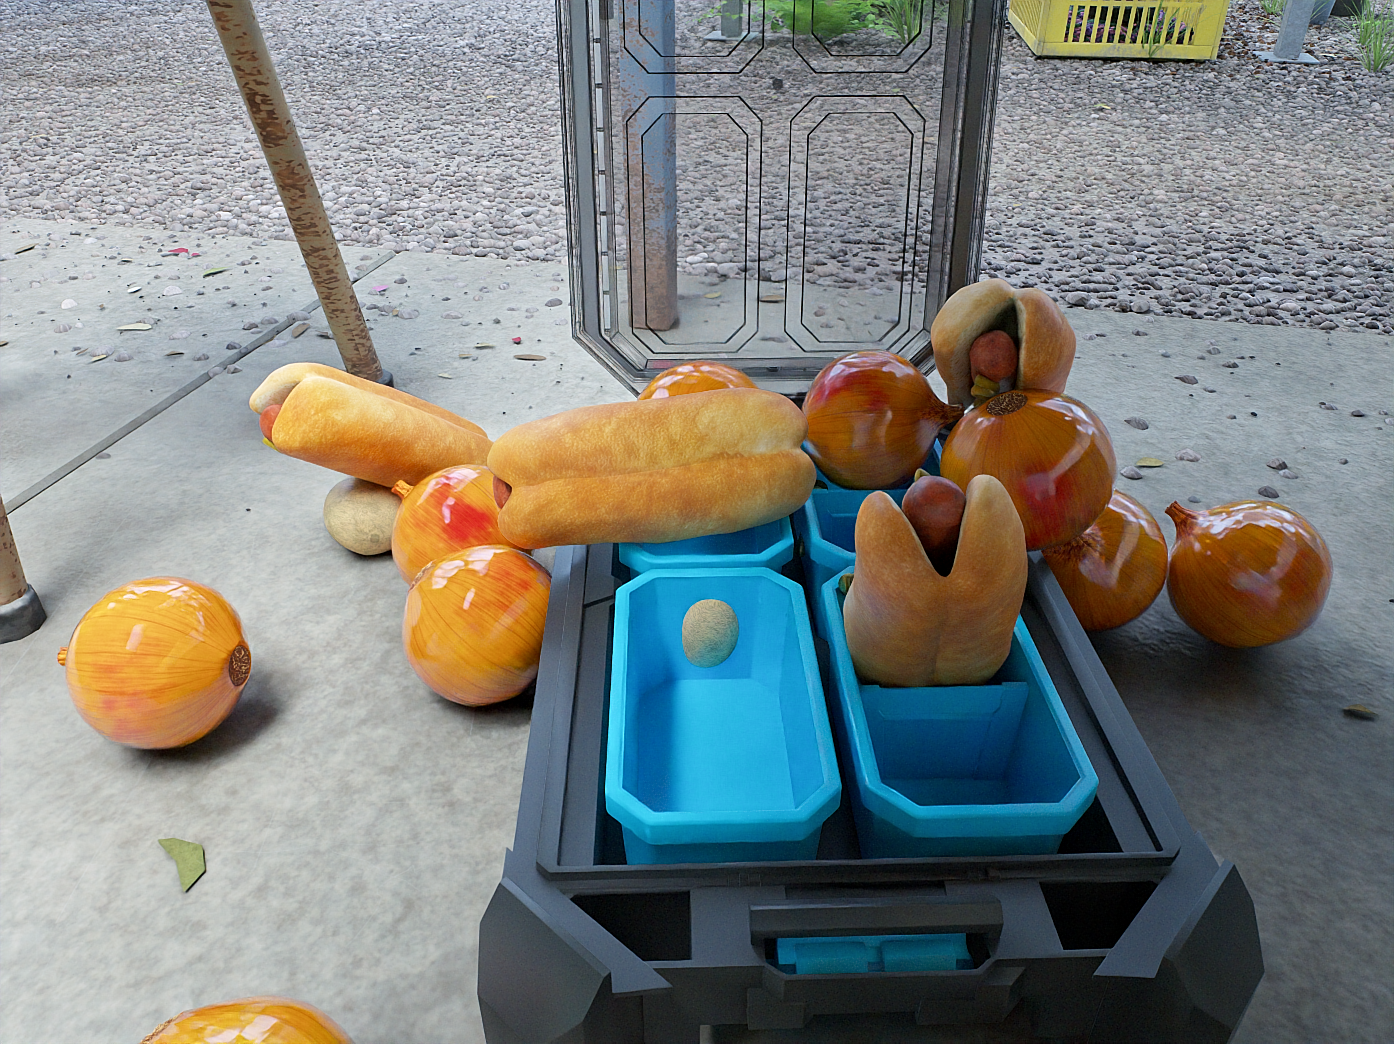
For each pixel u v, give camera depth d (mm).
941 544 359
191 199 1229
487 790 456
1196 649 538
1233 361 829
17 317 912
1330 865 424
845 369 537
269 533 627
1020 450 445
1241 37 2285
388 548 600
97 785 458
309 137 1498
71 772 465
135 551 610
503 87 1810
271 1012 296
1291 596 490
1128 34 1991
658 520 467
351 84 1828
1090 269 1025
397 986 378
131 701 433
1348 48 2157
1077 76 1896
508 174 1315
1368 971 384
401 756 473
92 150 1413
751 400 481
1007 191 1270
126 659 431
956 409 540
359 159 1386
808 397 550
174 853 425
